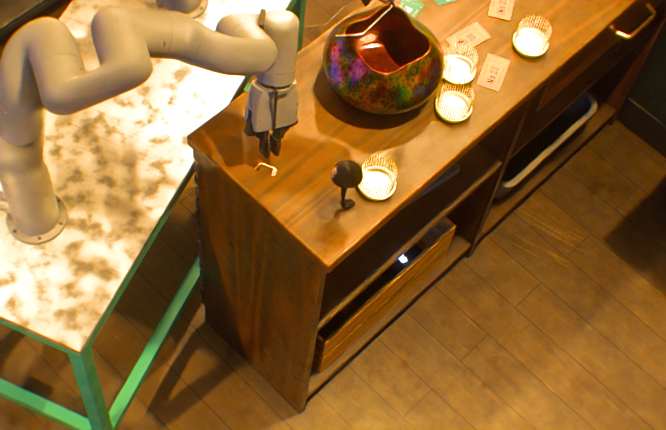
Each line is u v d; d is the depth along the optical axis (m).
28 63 1.989
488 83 2.517
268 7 2.773
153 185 2.502
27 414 3.015
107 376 3.083
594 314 3.286
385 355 3.174
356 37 2.516
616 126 3.622
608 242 3.408
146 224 2.453
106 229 2.440
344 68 2.377
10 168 2.163
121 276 2.388
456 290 3.291
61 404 3.035
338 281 2.699
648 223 3.452
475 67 2.539
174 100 2.618
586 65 2.757
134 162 2.528
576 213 3.450
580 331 3.255
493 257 3.354
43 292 2.356
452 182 2.860
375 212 2.335
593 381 3.182
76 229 2.434
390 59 2.517
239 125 2.416
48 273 2.379
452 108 2.412
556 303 3.294
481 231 3.302
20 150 2.161
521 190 3.382
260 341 2.927
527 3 2.643
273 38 2.141
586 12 2.643
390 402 3.107
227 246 2.663
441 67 2.407
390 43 2.530
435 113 2.469
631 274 3.360
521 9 2.632
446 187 2.851
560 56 2.572
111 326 3.156
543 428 3.102
